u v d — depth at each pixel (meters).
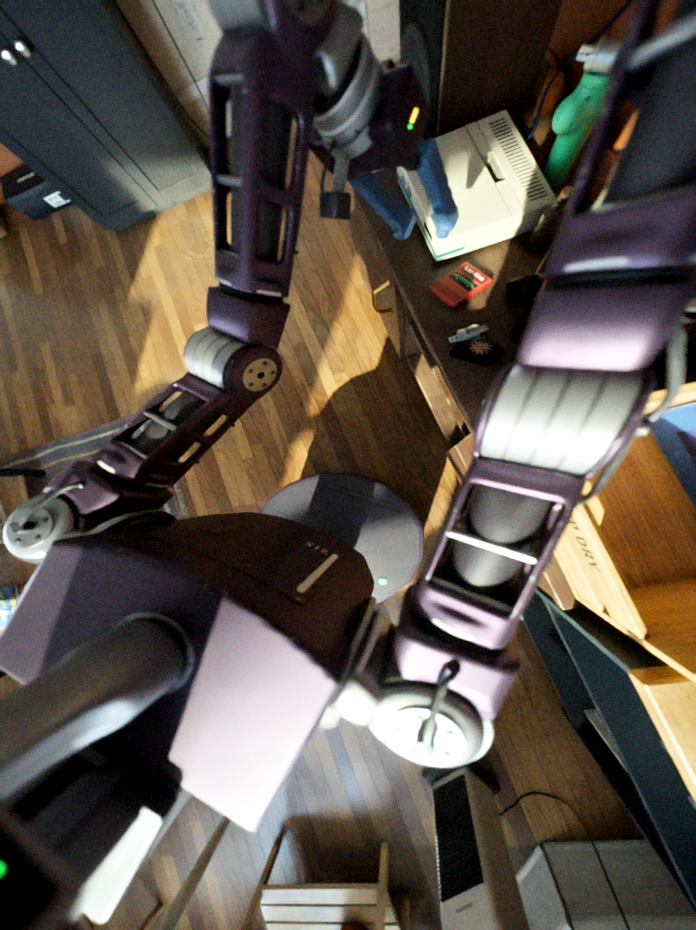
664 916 0.728
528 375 0.180
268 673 0.211
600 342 0.160
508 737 0.960
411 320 0.758
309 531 0.459
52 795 0.200
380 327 1.162
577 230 0.150
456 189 0.493
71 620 0.247
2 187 1.482
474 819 0.793
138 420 0.356
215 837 1.045
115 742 0.231
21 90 0.947
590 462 0.176
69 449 1.402
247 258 0.267
